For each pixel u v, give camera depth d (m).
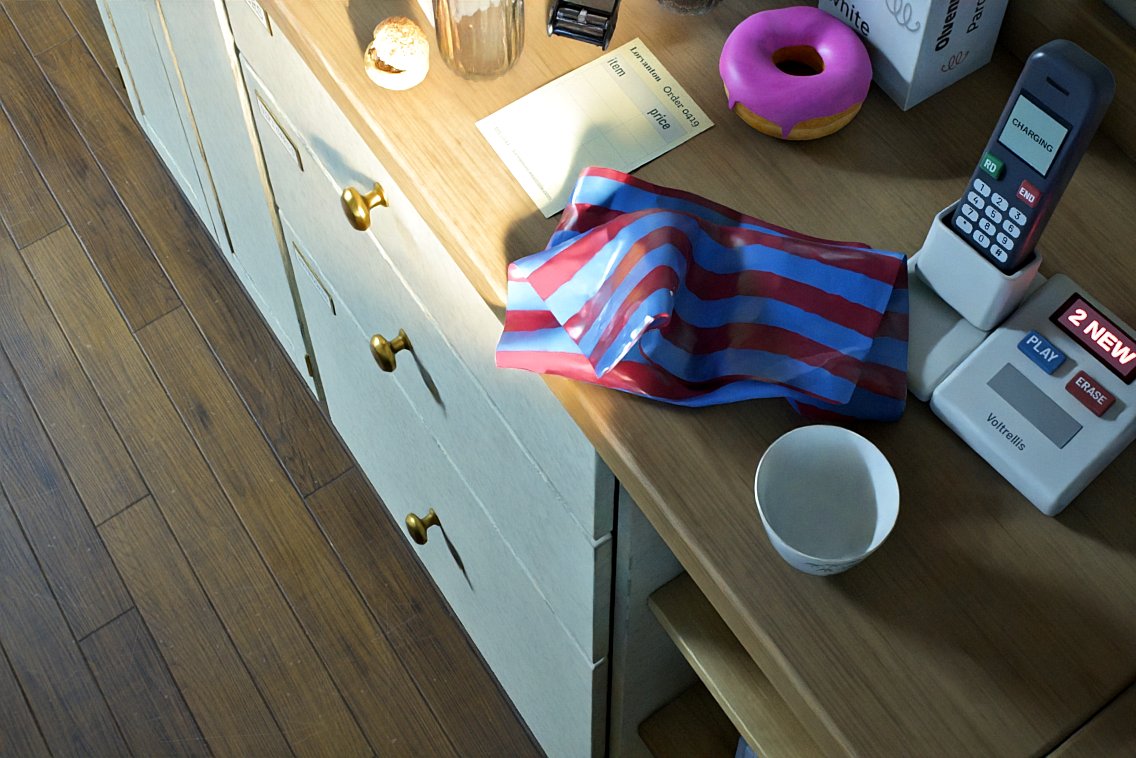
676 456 0.870
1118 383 0.846
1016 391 0.852
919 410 0.879
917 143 0.988
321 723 1.738
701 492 0.856
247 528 1.878
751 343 0.873
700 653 1.103
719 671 1.094
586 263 0.906
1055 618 0.806
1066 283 0.881
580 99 1.020
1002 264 0.857
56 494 1.916
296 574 1.841
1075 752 0.766
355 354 1.503
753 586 0.824
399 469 1.583
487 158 0.997
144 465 1.934
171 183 2.187
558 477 1.055
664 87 1.024
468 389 1.165
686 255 0.897
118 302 2.076
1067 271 0.927
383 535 1.865
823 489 0.835
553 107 1.017
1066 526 0.835
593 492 0.998
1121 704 0.779
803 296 0.889
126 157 2.218
